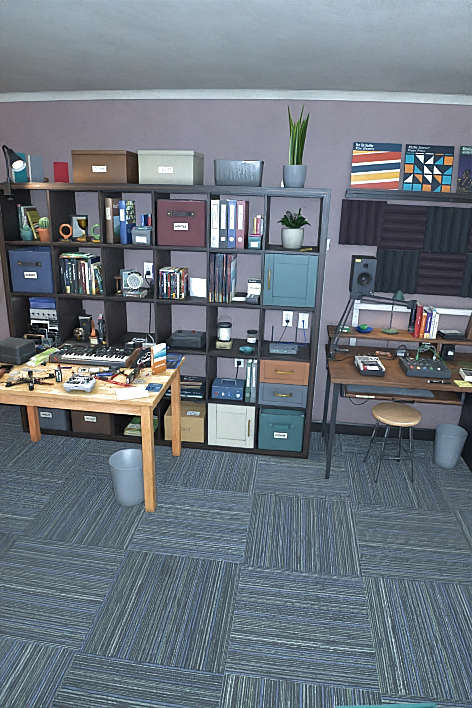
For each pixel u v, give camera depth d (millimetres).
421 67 2314
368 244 3225
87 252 3528
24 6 1642
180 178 2907
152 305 3597
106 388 2634
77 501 2822
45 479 3024
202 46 2121
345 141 3070
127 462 2920
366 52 2120
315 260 2924
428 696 1729
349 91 2928
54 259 3136
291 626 2032
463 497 2958
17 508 2733
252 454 3405
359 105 2991
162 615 2068
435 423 3616
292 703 1703
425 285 3281
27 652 1859
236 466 3249
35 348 3038
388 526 2684
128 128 3211
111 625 2006
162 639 1951
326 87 2870
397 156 3044
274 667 1843
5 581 2208
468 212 3074
